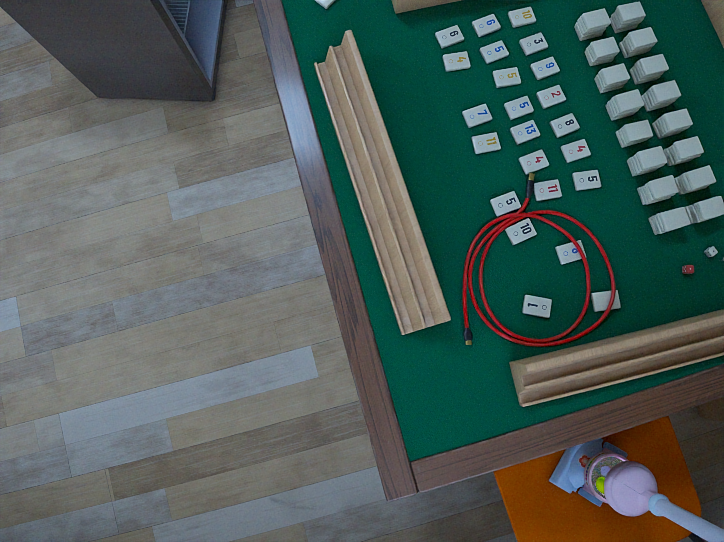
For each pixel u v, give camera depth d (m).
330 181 0.724
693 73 0.751
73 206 1.499
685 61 0.755
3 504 1.364
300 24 0.766
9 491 1.370
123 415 1.403
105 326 1.442
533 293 0.700
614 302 0.690
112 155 1.523
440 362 0.686
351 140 0.723
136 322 1.444
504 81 0.742
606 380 0.671
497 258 0.708
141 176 1.512
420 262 0.647
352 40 0.683
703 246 0.709
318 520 1.357
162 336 1.437
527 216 0.708
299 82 0.747
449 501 1.363
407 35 0.762
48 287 1.461
